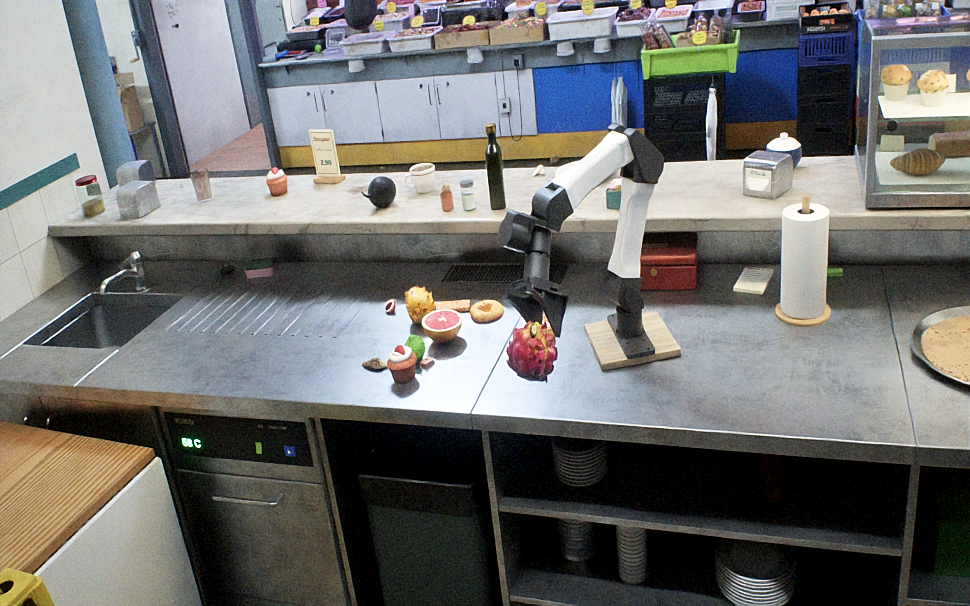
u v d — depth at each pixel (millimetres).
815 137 5589
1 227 2763
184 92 7853
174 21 7699
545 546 2299
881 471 1983
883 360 1869
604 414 1837
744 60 5870
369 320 2392
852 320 2030
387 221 2502
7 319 2780
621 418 1816
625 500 2019
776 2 5542
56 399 2398
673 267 2263
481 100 6561
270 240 2861
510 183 2632
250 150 8122
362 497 2230
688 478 2056
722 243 2369
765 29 5740
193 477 2342
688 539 2249
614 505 2009
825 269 2014
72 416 2402
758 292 2205
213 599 2514
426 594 2288
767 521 1896
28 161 2867
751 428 1726
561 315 1833
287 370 2208
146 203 2875
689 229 2217
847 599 2007
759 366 1916
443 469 2621
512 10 6435
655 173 1911
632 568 2129
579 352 2077
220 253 2950
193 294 2734
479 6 6610
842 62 5097
